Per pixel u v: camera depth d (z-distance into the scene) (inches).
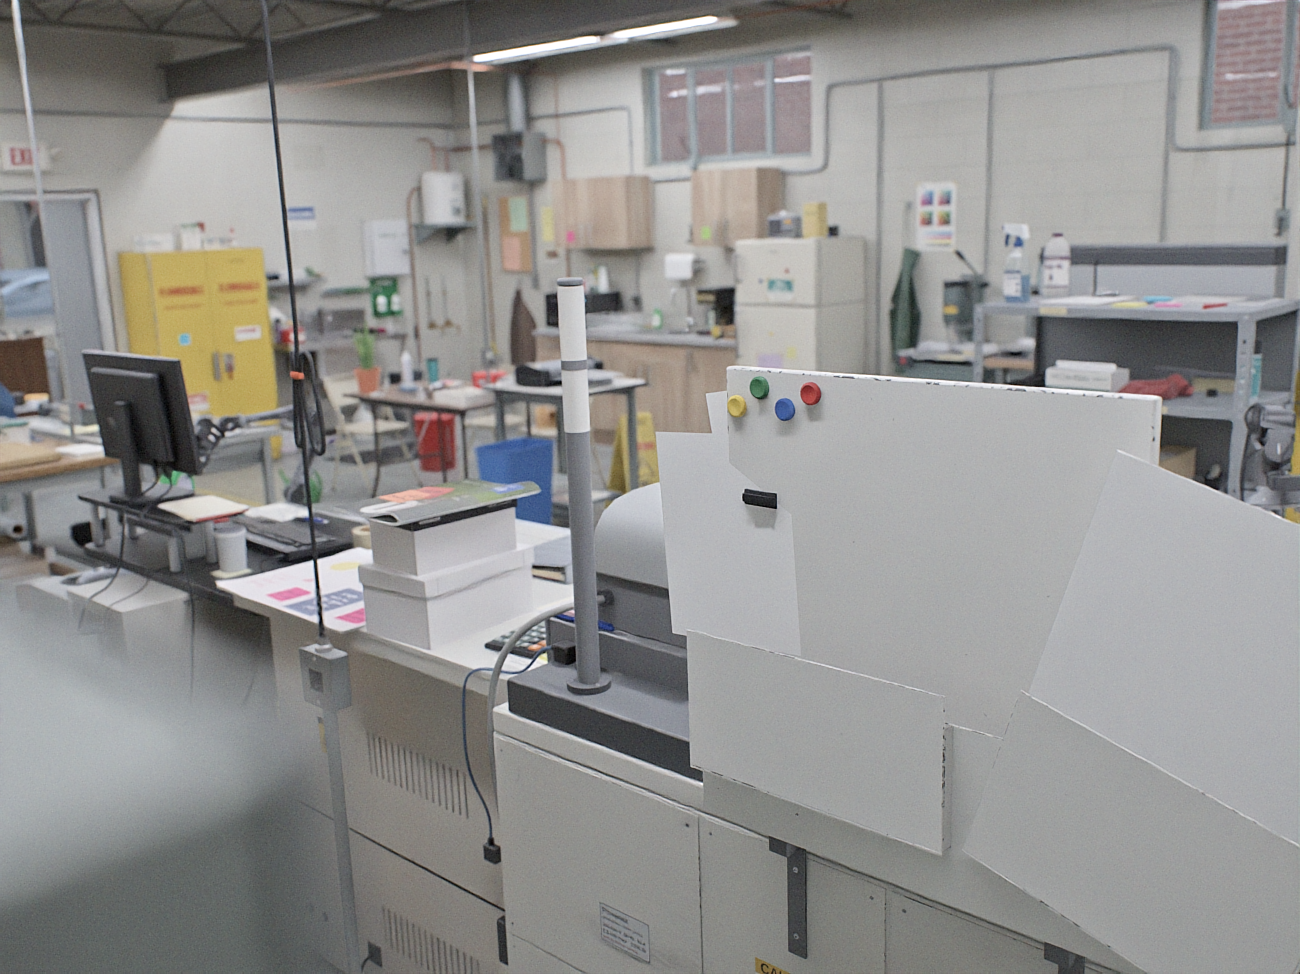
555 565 108.62
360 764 107.68
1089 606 47.91
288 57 315.70
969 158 308.71
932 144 314.78
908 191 321.74
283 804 4.00
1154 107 276.81
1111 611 47.34
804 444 58.50
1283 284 172.62
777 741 59.56
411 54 282.96
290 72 316.30
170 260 347.83
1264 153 263.42
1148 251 180.45
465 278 448.05
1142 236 283.68
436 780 100.14
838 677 56.36
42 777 3.75
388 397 301.68
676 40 363.88
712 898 70.68
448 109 434.53
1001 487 51.99
